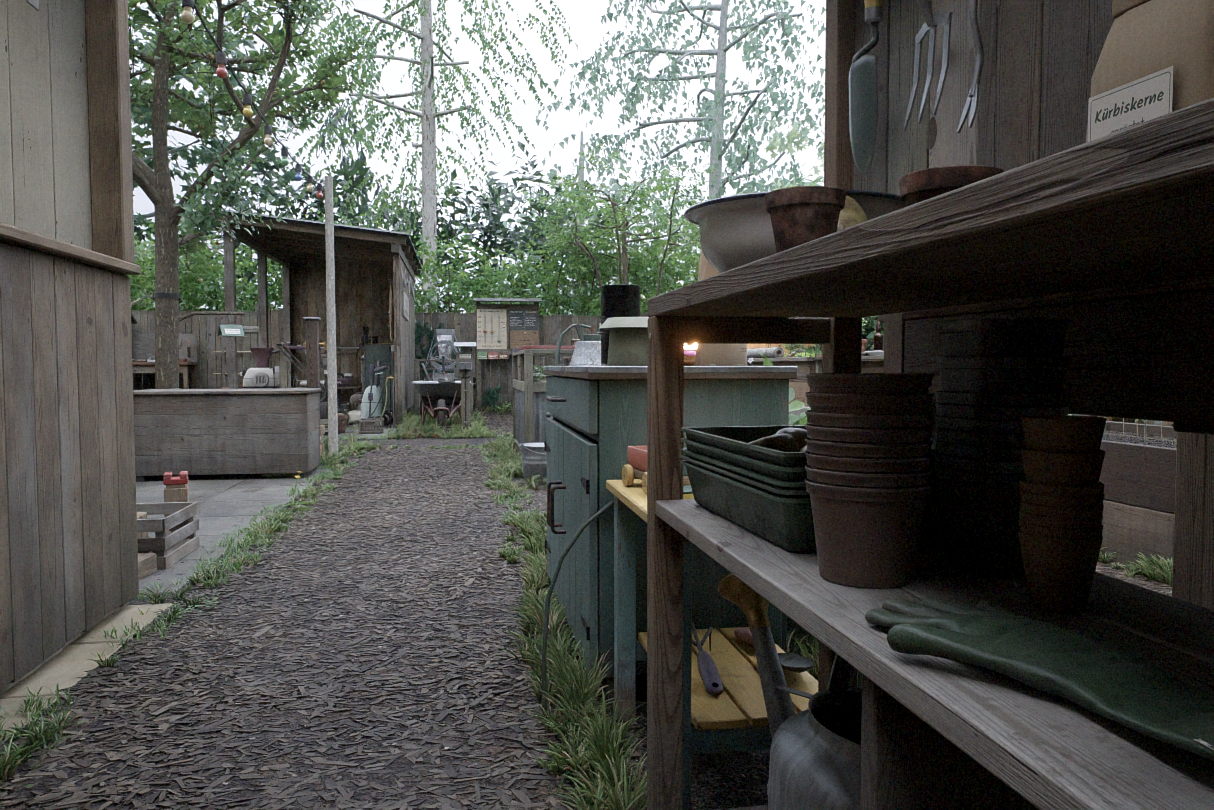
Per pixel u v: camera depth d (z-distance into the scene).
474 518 4.351
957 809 0.633
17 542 2.032
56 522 2.230
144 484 5.613
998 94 0.951
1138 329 0.853
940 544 0.941
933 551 0.931
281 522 4.196
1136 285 0.854
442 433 9.259
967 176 0.847
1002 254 0.568
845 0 1.293
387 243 10.996
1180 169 0.341
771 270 0.791
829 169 1.324
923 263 0.618
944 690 0.530
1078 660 0.519
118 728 1.833
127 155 2.684
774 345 15.008
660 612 1.293
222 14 6.097
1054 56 0.861
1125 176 0.369
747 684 1.595
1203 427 0.863
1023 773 0.440
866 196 0.994
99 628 2.533
